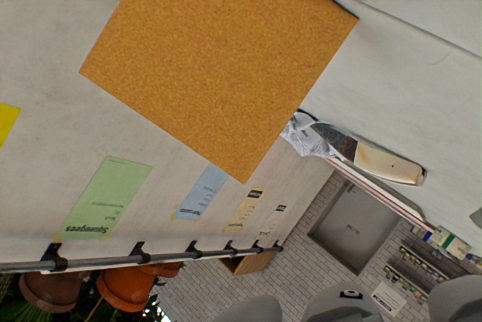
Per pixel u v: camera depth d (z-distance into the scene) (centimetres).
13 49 77.2
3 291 167.8
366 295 6.8
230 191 184.4
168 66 13.8
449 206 50.6
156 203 144.3
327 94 31.6
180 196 153.9
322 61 13.8
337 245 652.1
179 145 134.5
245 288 676.6
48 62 84.2
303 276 637.1
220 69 13.8
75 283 147.1
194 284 720.7
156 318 285.6
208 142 14.2
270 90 13.9
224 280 696.1
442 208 59.6
